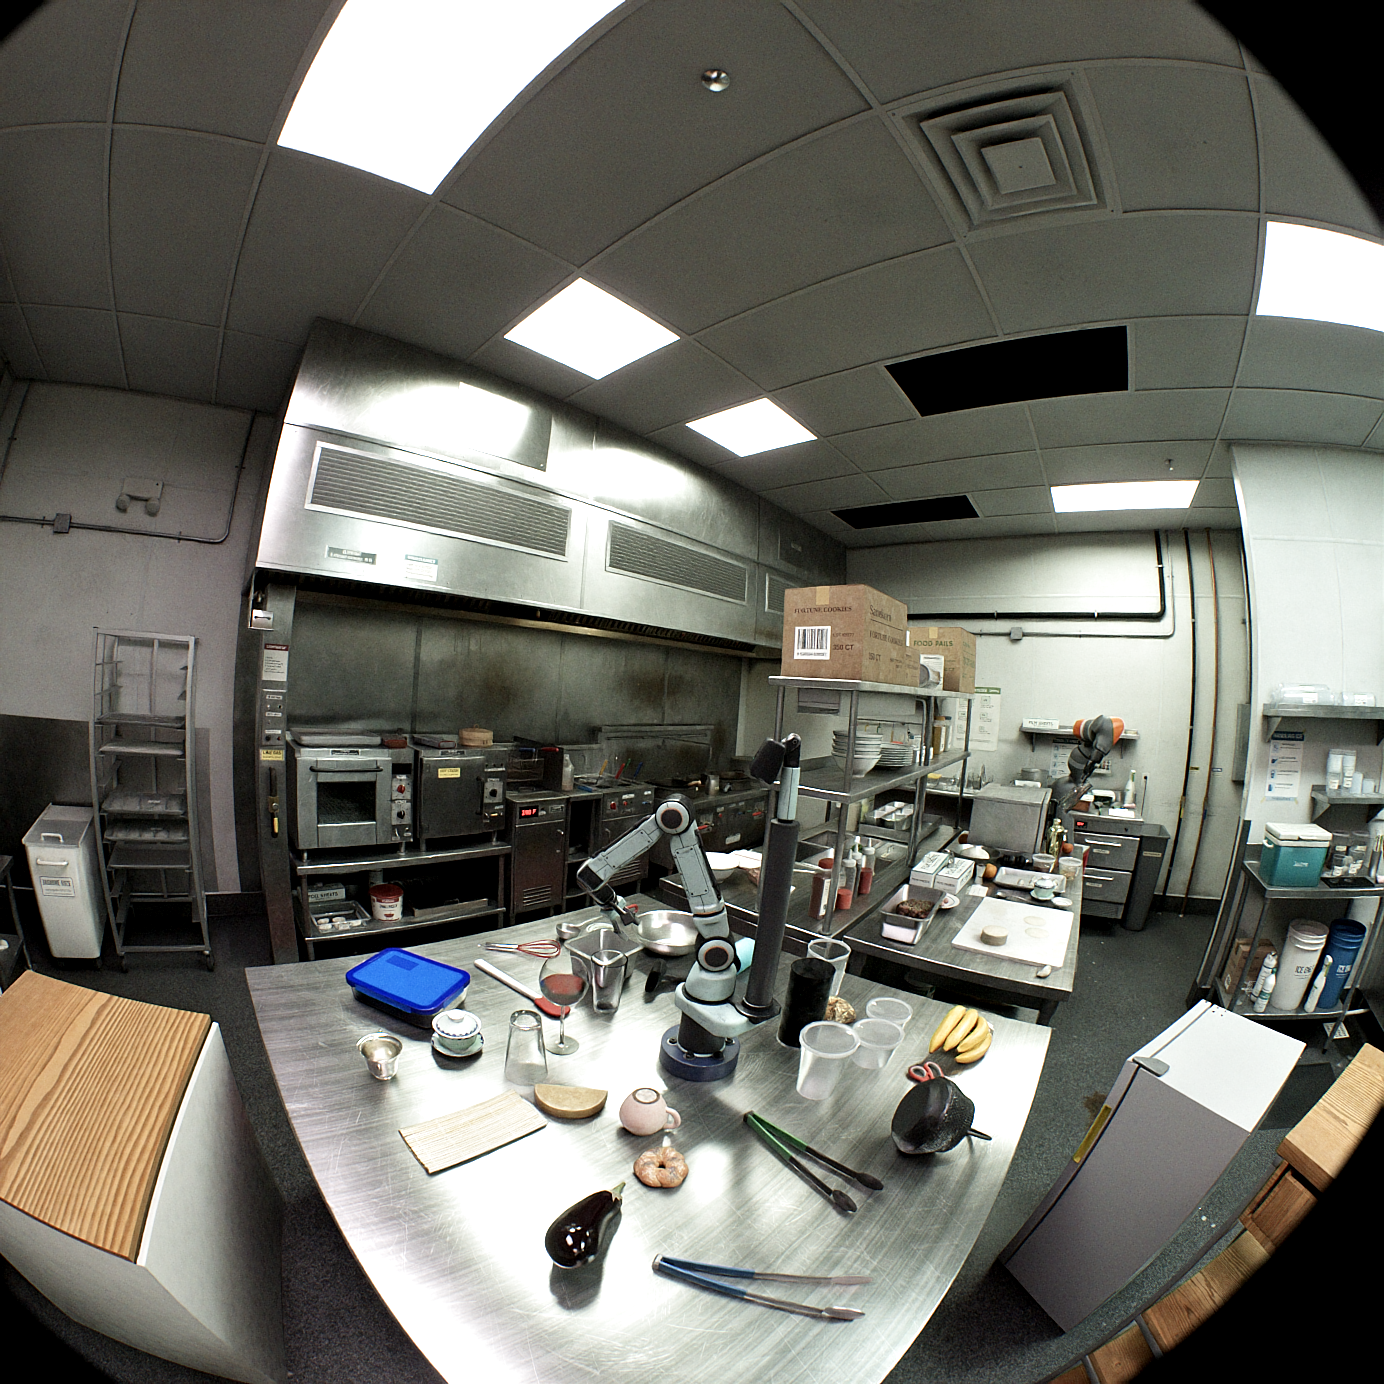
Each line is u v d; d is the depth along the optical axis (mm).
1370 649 725
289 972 1059
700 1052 911
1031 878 1746
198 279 1362
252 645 2760
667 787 4193
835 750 1853
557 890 3359
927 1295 268
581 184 1224
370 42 578
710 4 538
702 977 925
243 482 2650
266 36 436
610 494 2990
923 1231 399
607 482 2973
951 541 4405
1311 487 1013
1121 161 528
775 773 886
